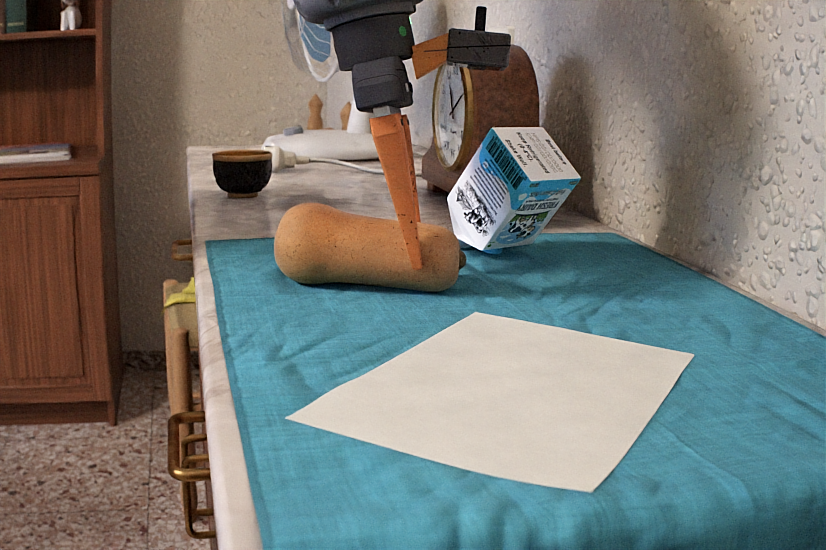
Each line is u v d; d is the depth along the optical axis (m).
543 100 1.053
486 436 0.393
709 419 0.412
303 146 1.324
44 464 2.115
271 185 1.095
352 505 0.327
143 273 2.676
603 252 0.766
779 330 0.554
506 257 0.735
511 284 0.650
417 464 0.367
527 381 0.456
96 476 2.070
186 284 2.110
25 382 2.254
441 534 0.308
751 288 0.660
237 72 2.549
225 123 2.588
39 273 2.173
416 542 0.305
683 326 0.559
